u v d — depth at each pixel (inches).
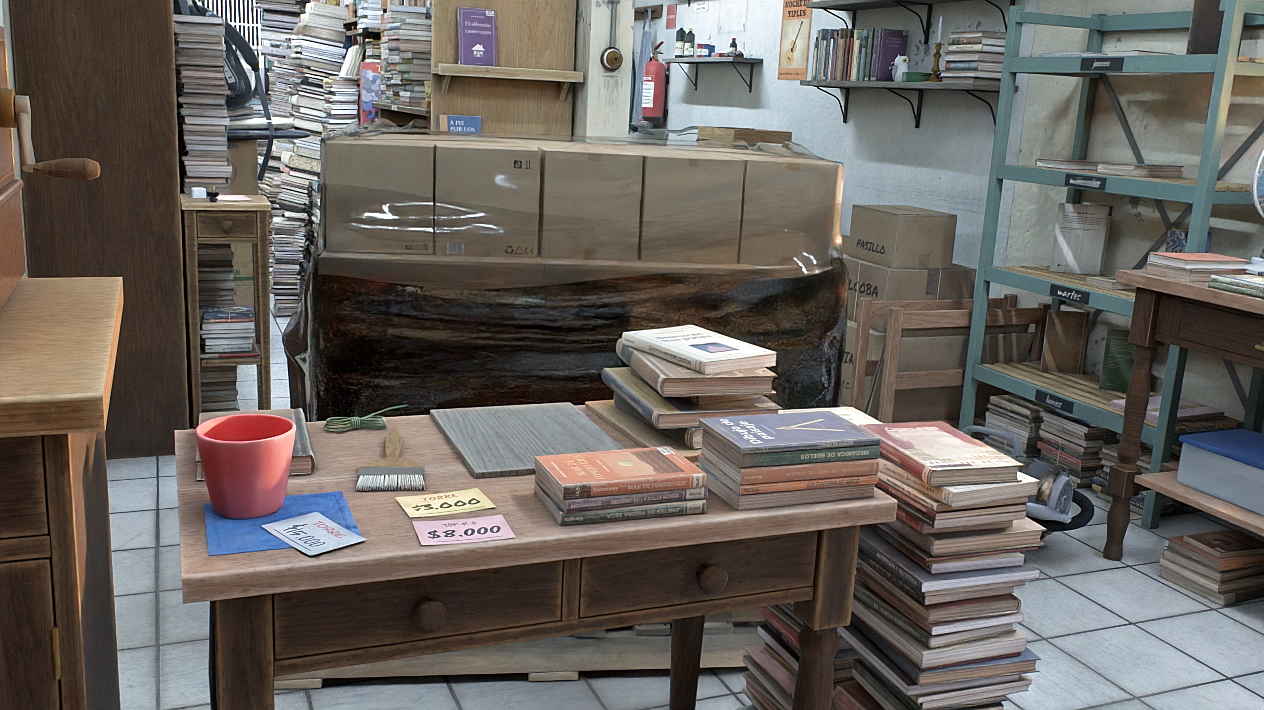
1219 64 124.87
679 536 51.50
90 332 47.29
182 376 142.92
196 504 50.71
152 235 137.80
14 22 127.21
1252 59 127.96
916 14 195.50
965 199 189.90
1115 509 125.04
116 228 136.08
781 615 74.85
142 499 129.27
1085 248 158.32
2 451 38.85
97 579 50.47
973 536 60.33
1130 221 157.69
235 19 731.32
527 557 48.76
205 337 147.85
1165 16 149.11
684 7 287.53
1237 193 131.18
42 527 39.91
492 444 60.26
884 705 64.95
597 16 146.55
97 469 53.59
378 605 48.25
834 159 226.32
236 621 45.69
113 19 130.90
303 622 47.13
